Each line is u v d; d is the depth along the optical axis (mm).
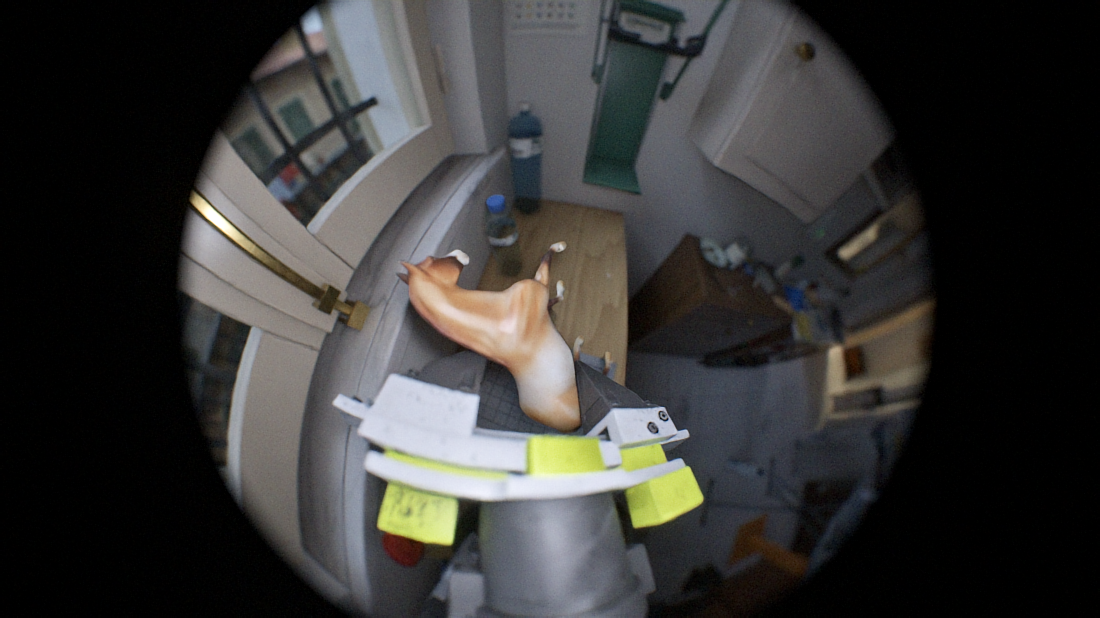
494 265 489
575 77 275
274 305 70
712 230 577
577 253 521
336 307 136
